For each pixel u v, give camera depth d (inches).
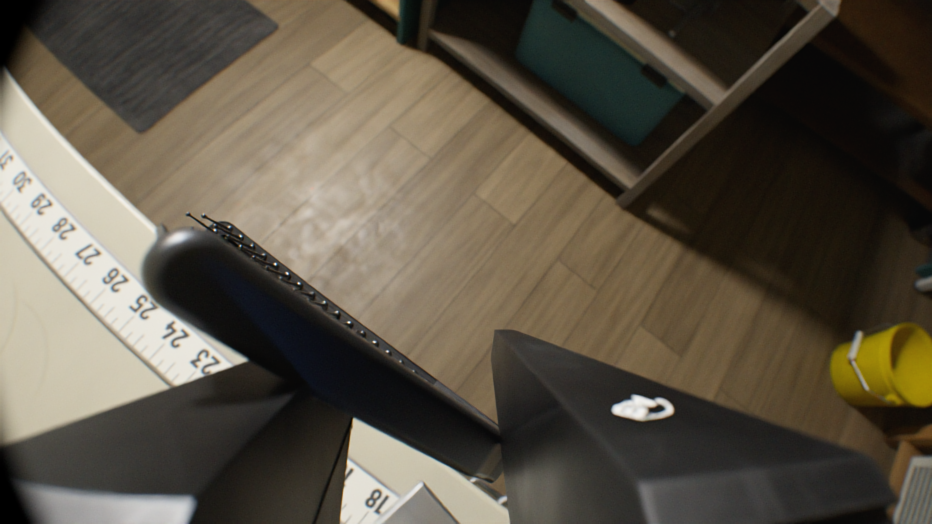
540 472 2.85
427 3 50.00
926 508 48.07
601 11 39.39
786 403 55.76
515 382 3.73
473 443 4.08
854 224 68.28
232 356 10.71
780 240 63.09
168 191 44.29
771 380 56.13
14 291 9.62
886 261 68.01
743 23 44.29
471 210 52.33
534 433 3.04
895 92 52.82
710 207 61.45
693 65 40.37
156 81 46.86
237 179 46.52
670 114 59.16
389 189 50.53
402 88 54.63
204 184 45.47
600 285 53.80
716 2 42.08
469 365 47.25
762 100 70.69
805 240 64.40
